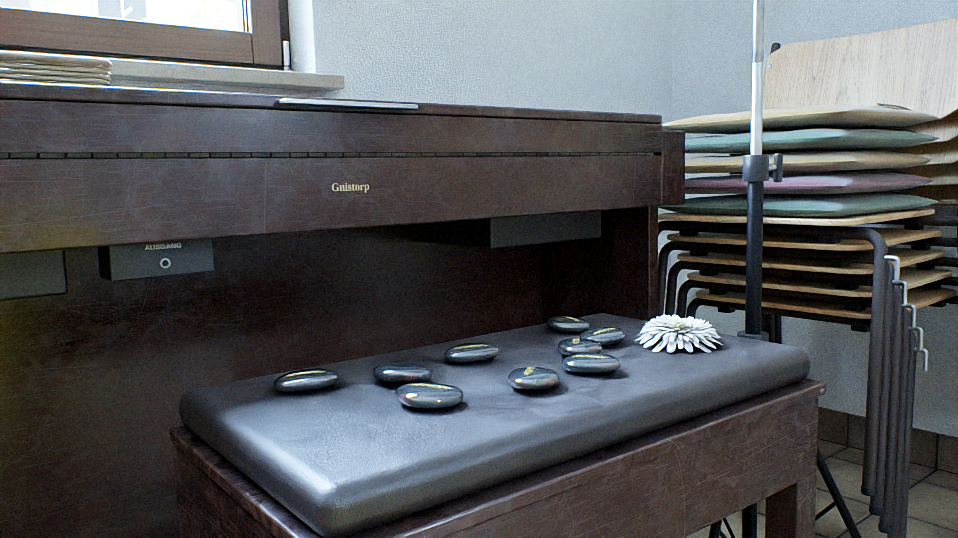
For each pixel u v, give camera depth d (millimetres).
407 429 592
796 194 1427
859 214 1329
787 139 1262
